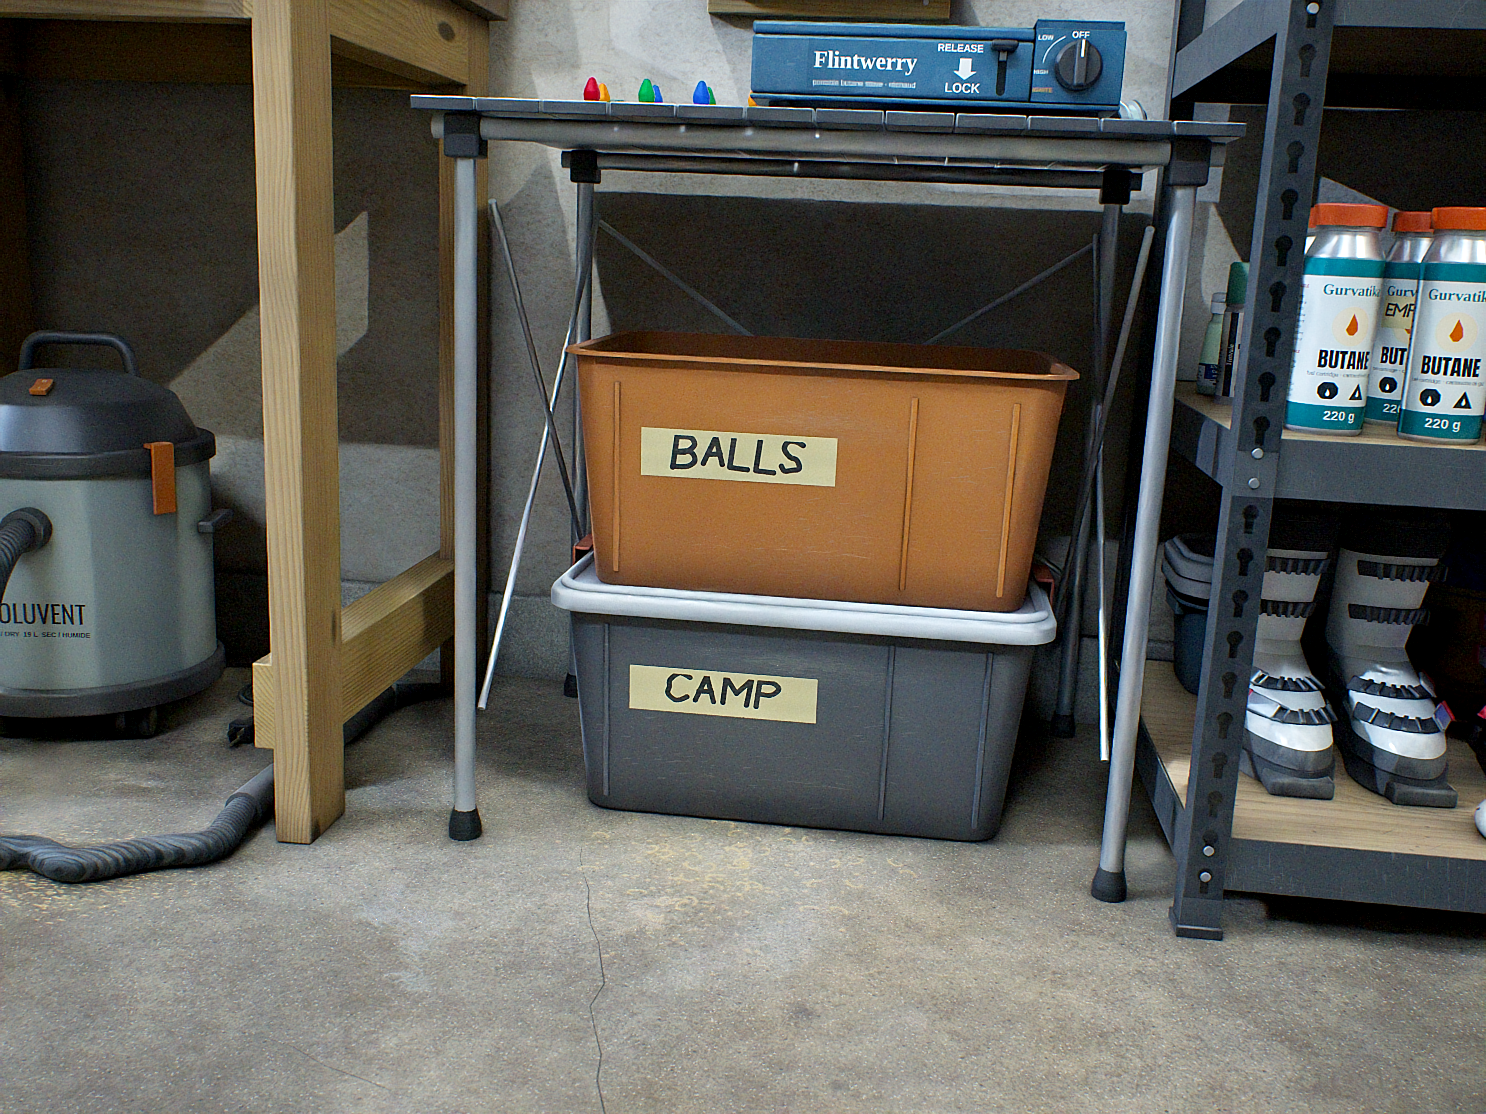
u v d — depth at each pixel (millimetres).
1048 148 1238
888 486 1413
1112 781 1356
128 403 1621
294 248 1290
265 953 1205
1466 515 1800
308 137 1299
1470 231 1197
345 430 1965
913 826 1496
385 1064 1052
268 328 1309
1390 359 1342
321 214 1338
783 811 1511
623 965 1212
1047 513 1867
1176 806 1369
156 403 1655
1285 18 1145
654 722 1499
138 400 1634
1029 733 1850
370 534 1993
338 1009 1123
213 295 1948
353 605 1612
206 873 1347
